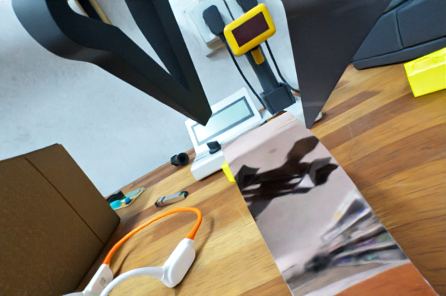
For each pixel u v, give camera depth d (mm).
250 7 527
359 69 490
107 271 265
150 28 108
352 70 511
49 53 651
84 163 739
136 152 733
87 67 662
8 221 273
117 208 521
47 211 310
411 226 145
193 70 118
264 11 326
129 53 91
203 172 389
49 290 274
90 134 713
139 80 100
